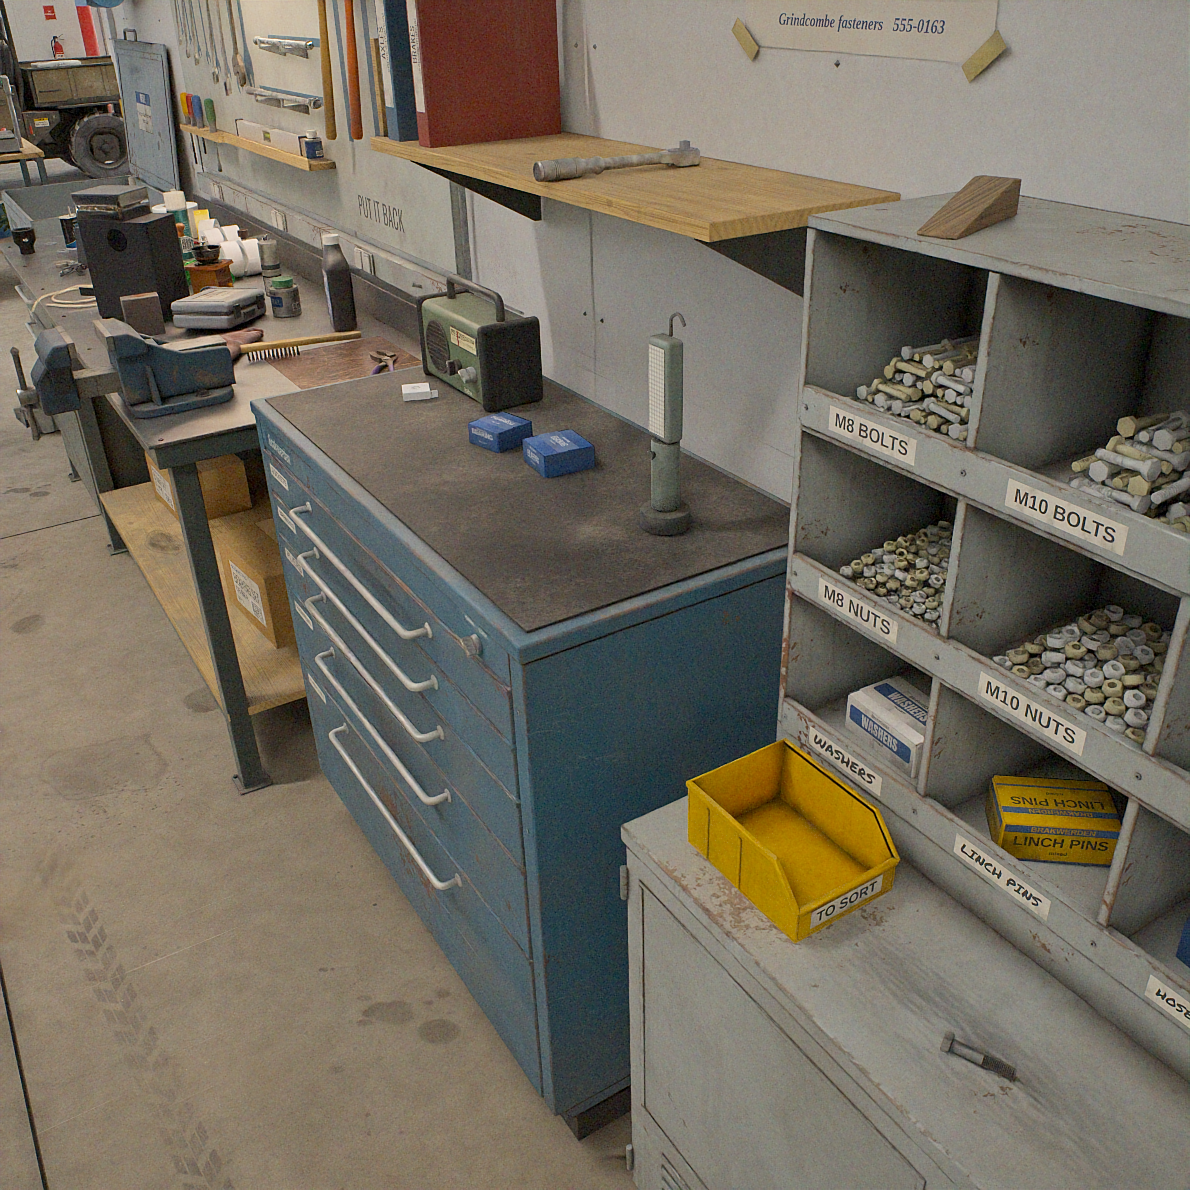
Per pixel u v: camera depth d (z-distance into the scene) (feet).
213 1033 6.715
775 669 5.198
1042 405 3.403
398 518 5.334
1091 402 3.536
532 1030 5.584
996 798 3.892
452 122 6.014
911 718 4.308
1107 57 3.625
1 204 23.533
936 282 4.020
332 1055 6.561
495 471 5.783
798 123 4.907
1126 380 3.592
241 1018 6.809
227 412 7.648
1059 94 3.809
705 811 4.079
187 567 10.487
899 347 4.053
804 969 3.708
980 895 3.840
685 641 4.798
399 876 7.079
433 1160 5.958
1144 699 3.329
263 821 8.407
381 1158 5.975
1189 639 2.900
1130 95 3.596
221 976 7.102
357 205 9.443
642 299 6.339
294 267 11.182
